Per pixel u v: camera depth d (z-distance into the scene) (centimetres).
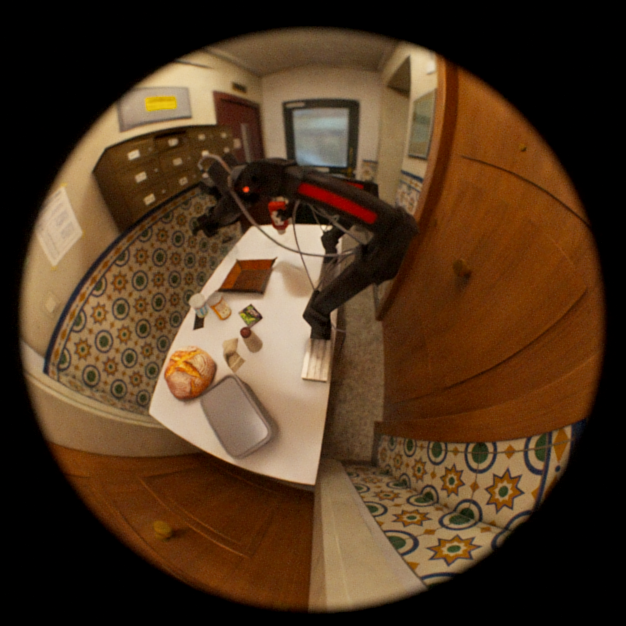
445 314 53.8
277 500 51.6
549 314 8.9
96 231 21.4
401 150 107.4
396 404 85.8
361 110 82.5
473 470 15.6
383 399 108.9
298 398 48.4
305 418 44.9
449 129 19.5
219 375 52.3
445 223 49.4
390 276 25.4
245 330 50.0
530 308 14.8
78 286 18.7
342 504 28.9
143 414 47.1
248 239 104.1
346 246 217.9
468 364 36.7
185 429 39.6
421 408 58.9
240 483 57.6
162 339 79.4
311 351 53.9
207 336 61.3
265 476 78.2
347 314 152.8
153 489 17.5
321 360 51.3
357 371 122.7
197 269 105.7
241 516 29.8
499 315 25.8
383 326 140.1
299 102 81.2
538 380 10.0
